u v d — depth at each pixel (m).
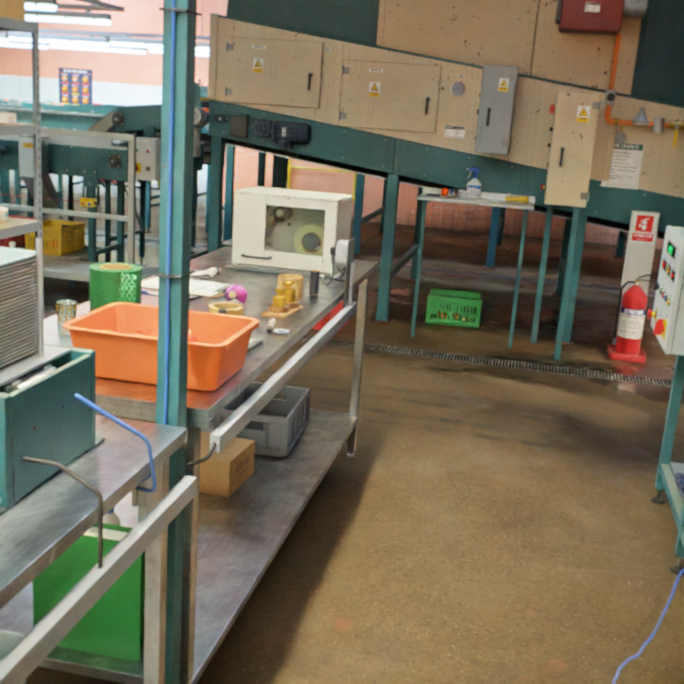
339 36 6.540
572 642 2.819
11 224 3.966
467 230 12.327
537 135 6.229
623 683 2.632
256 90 6.528
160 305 1.841
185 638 2.134
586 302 8.076
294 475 3.416
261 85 6.512
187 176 1.784
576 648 2.788
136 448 1.729
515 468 4.171
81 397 1.606
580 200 5.774
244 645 2.683
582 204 5.777
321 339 2.889
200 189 13.017
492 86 5.927
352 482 3.889
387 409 4.855
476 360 5.938
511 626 2.882
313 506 3.632
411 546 3.360
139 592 2.191
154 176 6.654
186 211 1.801
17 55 13.117
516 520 3.637
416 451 4.291
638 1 5.740
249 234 3.537
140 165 6.653
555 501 3.844
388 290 6.715
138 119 6.713
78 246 7.393
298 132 6.430
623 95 6.044
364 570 3.163
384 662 2.649
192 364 2.061
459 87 6.224
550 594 3.092
